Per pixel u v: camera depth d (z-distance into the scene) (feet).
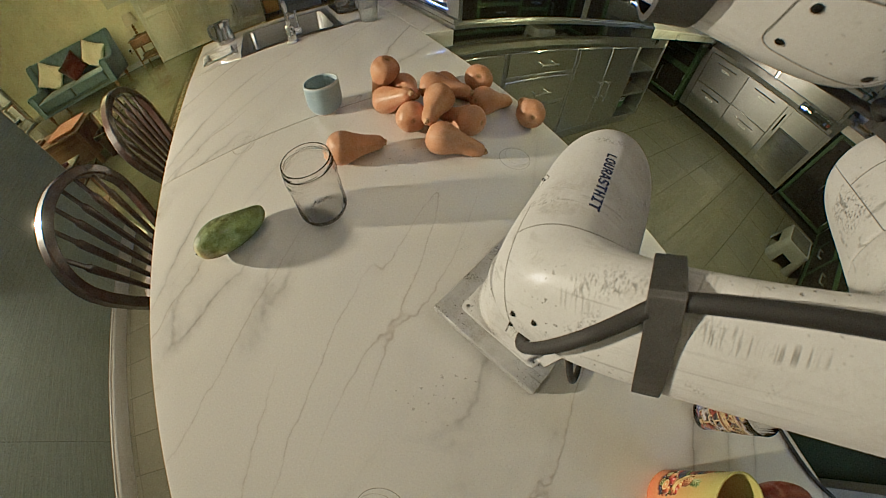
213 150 2.047
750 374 0.212
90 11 8.338
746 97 5.839
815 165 4.675
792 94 4.624
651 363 0.300
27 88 8.441
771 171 5.940
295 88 2.497
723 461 0.901
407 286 1.456
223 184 1.831
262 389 1.156
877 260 0.194
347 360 1.257
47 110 8.476
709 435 0.983
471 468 1.016
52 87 8.603
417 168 1.877
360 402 1.160
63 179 1.511
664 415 1.072
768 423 0.222
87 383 2.718
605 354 0.364
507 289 0.489
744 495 0.593
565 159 0.601
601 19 4.028
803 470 0.788
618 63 5.193
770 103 5.258
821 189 4.690
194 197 1.773
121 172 6.437
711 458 0.921
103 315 3.556
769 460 0.855
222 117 2.312
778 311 0.175
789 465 0.818
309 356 1.257
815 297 0.176
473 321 1.312
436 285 1.461
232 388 1.142
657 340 0.284
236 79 2.745
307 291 1.429
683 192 6.023
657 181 6.165
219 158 1.987
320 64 2.764
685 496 0.683
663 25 4.988
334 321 1.353
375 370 1.239
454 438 1.087
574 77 5.045
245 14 12.198
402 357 1.273
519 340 0.532
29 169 2.590
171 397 1.073
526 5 3.377
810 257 4.533
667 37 4.919
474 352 1.288
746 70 5.496
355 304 1.401
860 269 0.221
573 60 4.661
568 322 0.394
